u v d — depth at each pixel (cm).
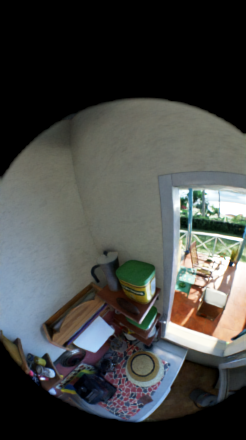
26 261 24.3
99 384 35.4
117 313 51.4
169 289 38.0
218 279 242.2
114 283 39.9
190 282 186.9
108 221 36.1
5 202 11.3
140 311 32.4
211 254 325.8
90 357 56.3
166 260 31.4
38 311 28.7
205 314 158.2
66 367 36.0
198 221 617.8
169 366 58.2
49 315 33.4
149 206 24.5
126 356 70.3
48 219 29.0
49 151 16.1
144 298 32.4
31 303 26.2
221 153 9.2
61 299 39.2
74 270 44.1
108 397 32.2
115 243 40.9
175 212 23.4
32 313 26.0
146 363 62.4
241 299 170.4
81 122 12.2
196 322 162.5
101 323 52.2
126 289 34.2
